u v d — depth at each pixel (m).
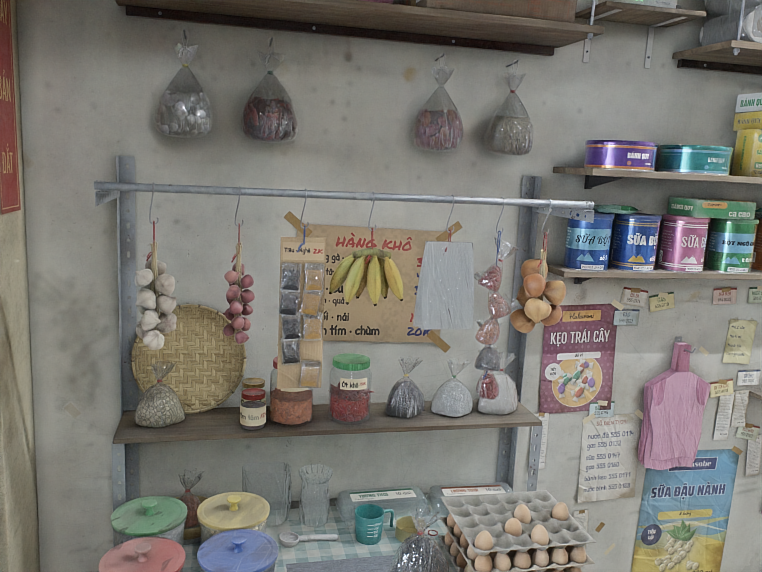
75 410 1.816
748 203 2.007
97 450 1.849
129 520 1.594
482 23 1.644
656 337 2.179
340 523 1.888
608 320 2.126
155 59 1.700
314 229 1.864
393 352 1.988
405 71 1.843
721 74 2.056
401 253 1.932
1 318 1.528
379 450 2.036
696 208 1.970
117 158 1.699
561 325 2.092
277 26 1.728
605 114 1.996
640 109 2.018
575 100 1.968
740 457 2.345
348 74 1.811
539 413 2.128
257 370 1.907
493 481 2.144
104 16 1.657
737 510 2.386
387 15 1.609
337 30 1.763
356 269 1.558
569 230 1.966
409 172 1.898
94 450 1.847
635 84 2.000
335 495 2.032
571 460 2.194
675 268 2.020
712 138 2.090
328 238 1.877
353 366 1.792
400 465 2.061
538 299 1.652
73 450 1.835
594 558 2.287
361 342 1.960
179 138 1.747
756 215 2.134
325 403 1.970
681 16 1.834
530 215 1.996
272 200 1.828
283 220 1.845
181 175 1.765
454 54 1.864
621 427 2.211
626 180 2.052
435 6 1.605
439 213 1.940
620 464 2.236
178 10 1.671
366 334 1.954
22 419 1.698
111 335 1.801
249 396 1.728
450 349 2.026
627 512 2.282
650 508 2.297
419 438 2.058
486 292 2.018
